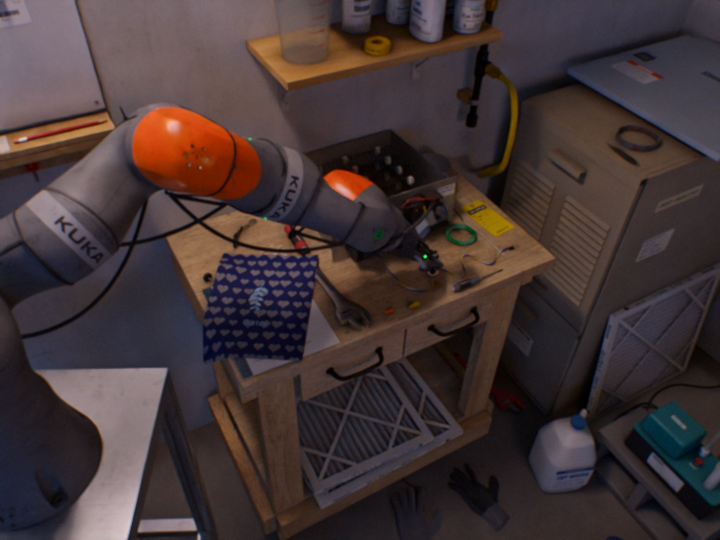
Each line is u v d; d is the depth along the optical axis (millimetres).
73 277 925
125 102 1321
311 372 1377
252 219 1609
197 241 1548
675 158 1574
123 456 1157
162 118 915
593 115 1721
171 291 1708
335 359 1392
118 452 1162
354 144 1693
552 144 1734
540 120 1739
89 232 901
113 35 1227
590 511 1967
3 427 926
